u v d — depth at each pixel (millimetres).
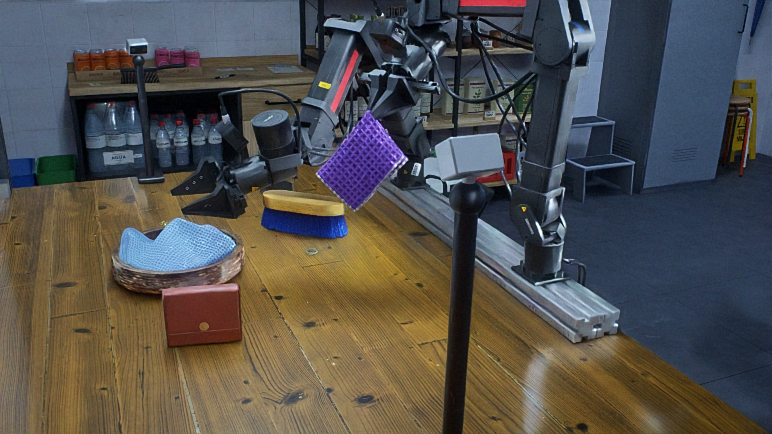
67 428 821
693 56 4243
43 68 3341
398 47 1124
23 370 932
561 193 1109
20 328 1036
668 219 4049
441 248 1350
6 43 3246
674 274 3337
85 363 951
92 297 1133
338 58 1250
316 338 1024
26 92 3346
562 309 1040
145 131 1671
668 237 3785
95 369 938
